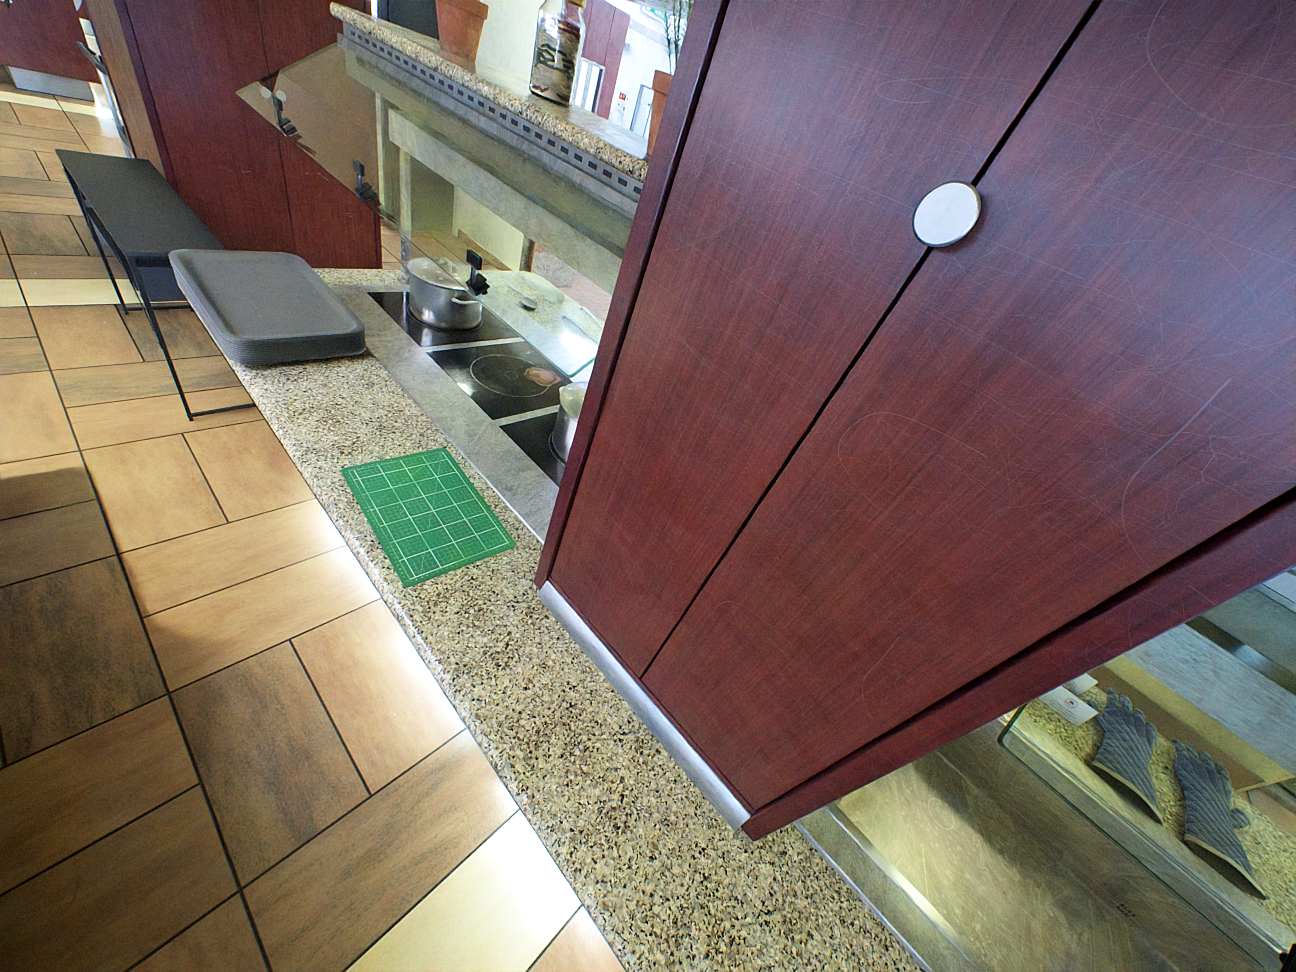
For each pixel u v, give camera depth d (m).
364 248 2.962
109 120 4.290
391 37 1.099
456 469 1.142
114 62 2.205
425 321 1.576
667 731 0.807
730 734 0.710
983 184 0.332
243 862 1.175
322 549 1.856
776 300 0.457
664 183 0.491
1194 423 0.301
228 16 2.026
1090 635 0.366
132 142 2.544
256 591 1.662
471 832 1.356
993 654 0.425
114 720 1.295
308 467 1.015
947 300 0.367
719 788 0.760
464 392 1.371
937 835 1.041
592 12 3.297
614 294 0.582
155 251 1.688
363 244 2.944
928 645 0.463
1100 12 0.276
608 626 0.846
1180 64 0.263
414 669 1.634
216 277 1.309
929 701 0.480
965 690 0.448
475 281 0.758
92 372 2.142
